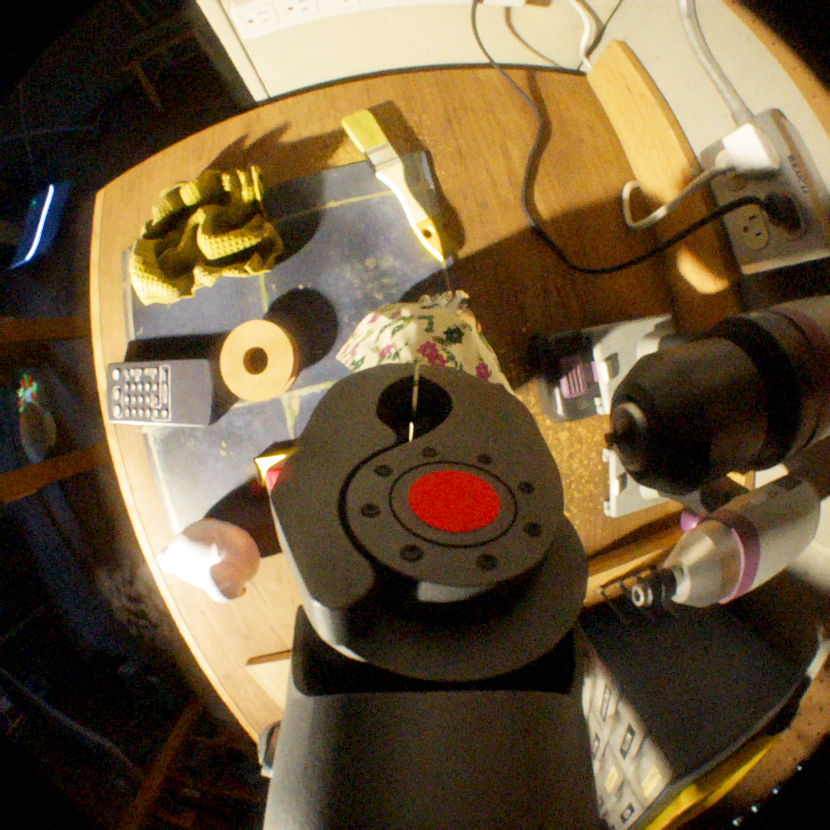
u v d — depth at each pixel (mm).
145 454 327
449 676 52
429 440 92
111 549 1273
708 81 144
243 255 297
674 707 179
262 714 369
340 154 300
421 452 87
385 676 54
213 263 281
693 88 168
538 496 75
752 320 84
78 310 1153
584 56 273
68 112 846
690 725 151
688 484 84
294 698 53
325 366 320
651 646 265
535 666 59
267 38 209
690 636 250
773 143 100
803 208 104
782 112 87
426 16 222
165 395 301
